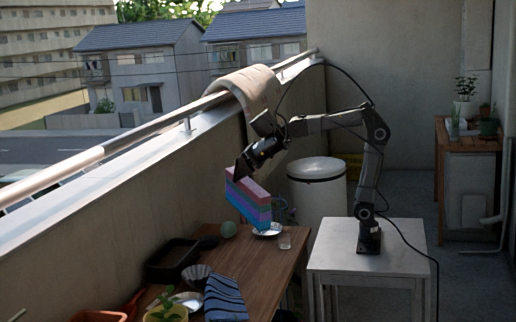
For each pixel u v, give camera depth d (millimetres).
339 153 4948
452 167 3115
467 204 3113
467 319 2493
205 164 2069
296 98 3638
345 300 2748
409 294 2751
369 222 1585
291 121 1530
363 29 4534
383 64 4577
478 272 2909
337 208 2817
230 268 1630
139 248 1577
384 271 1452
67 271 1251
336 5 4538
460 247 3220
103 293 1396
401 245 1599
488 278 2838
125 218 1501
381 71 4600
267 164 2668
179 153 1842
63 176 1318
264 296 1450
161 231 1713
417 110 4615
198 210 2004
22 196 1180
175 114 1938
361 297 2763
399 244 1607
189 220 1924
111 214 1432
